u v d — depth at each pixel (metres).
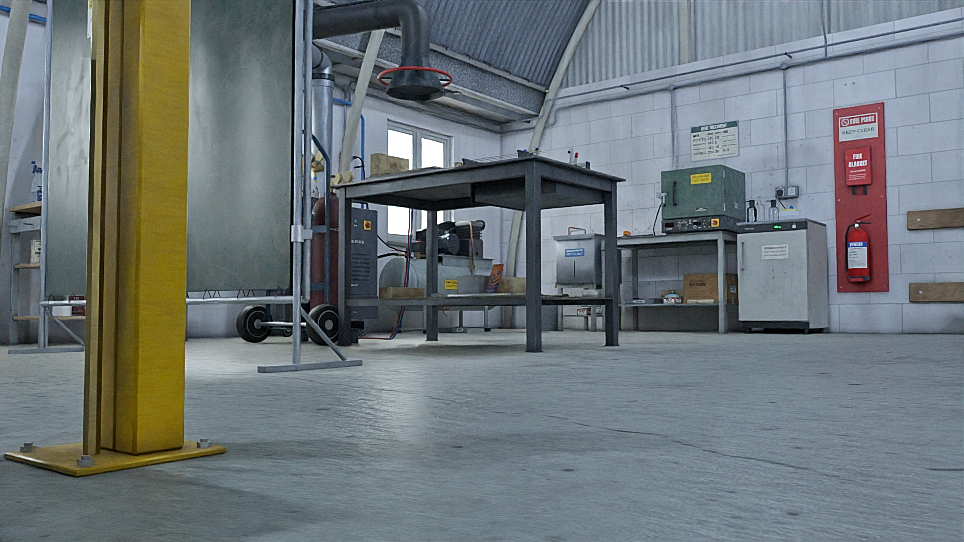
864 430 1.194
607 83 7.622
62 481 0.852
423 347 3.967
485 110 7.869
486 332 6.695
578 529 0.659
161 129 0.996
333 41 5.937
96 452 0.969
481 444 1.079
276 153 2.559
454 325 7.692
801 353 3.310
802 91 6.498
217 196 2.754
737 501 0.753
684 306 7.057
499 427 1.236
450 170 3.761
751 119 6.749
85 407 0.967
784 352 3.392
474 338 5.243
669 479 0.852
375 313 5.743
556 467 0.919
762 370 2.385
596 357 3.074
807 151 6.456
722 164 6.891
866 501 0.752
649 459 0.967
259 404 1.553
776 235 5.984
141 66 0.981
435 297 4.058
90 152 0.983
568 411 1.430
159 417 0.982
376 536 0.640
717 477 0.862
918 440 1.101
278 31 2.580
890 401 1.569
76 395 1.732
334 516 0.703
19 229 4.411
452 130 7.764
